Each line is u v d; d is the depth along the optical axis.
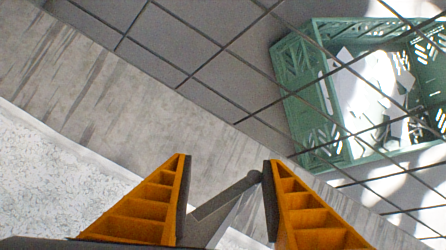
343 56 1.501
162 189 0.129
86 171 0.251
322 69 1.253
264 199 0.142
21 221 0.231
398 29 1.515
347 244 0.114
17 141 0.239
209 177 0.286
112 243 0.054
